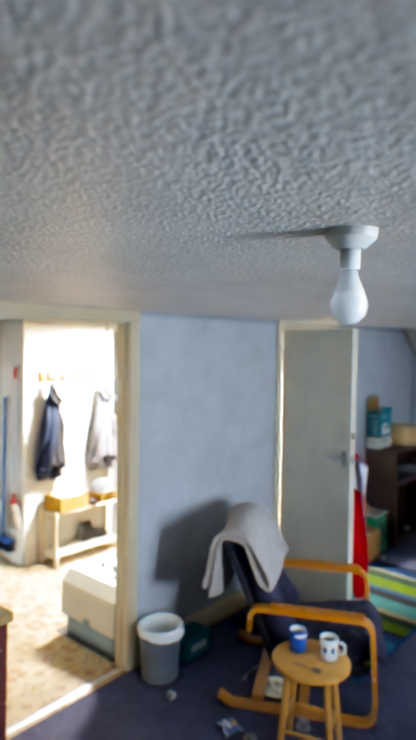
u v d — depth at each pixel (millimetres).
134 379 3236
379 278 1554
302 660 2625
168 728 2843
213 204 757
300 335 4174
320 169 603
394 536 5363
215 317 3762
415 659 3502
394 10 321
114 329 5427
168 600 3548
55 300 2542
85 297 2344
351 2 314
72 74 400
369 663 3435
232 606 4022
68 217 851
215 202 746
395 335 5925
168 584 3542
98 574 3664
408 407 6267
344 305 894
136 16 329
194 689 3156
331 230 893
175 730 2829
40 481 4908
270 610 2941
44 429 4776
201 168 604
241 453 4042
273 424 4327
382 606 4177
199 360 3663
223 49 363
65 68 392
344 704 3053
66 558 5012
